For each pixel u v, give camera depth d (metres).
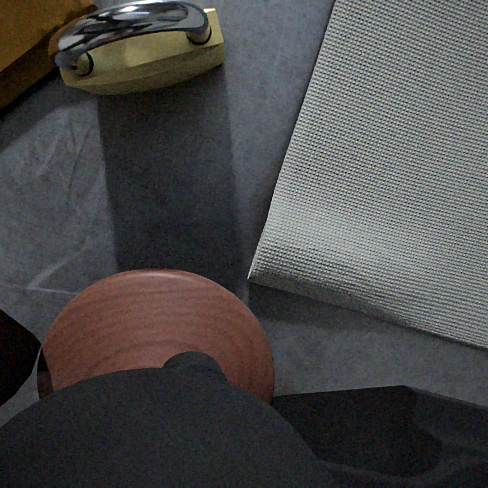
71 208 0.186
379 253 0.189
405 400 0.099
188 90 0.178
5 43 0.162
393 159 0.185
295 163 0.183
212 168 0.185
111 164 0.183
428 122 0.183
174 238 0.191
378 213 0.189
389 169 0.186
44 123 0.178
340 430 0.118
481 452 0.086
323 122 0.180
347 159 0.183
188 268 0.194
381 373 0.209
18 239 0.188
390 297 0.194
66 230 0.188
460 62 0.179
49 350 0.147
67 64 0.120
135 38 0.137
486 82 0.181
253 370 0.151
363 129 0.181
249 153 0.185
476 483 0.082
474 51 0.178
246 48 0.176
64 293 0.193
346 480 0.078
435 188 0.189
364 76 0.177
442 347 0.208
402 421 0.098
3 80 0.169
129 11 0.105
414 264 0.192
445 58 0.178
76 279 0.192
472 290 0.199
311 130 0.180
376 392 0.109
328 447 0.120
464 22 0.175
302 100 0.181
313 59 0.178
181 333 0.142
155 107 0.179
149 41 0.138
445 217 0.192
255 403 0.061
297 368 0.206
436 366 0.209
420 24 0.174
